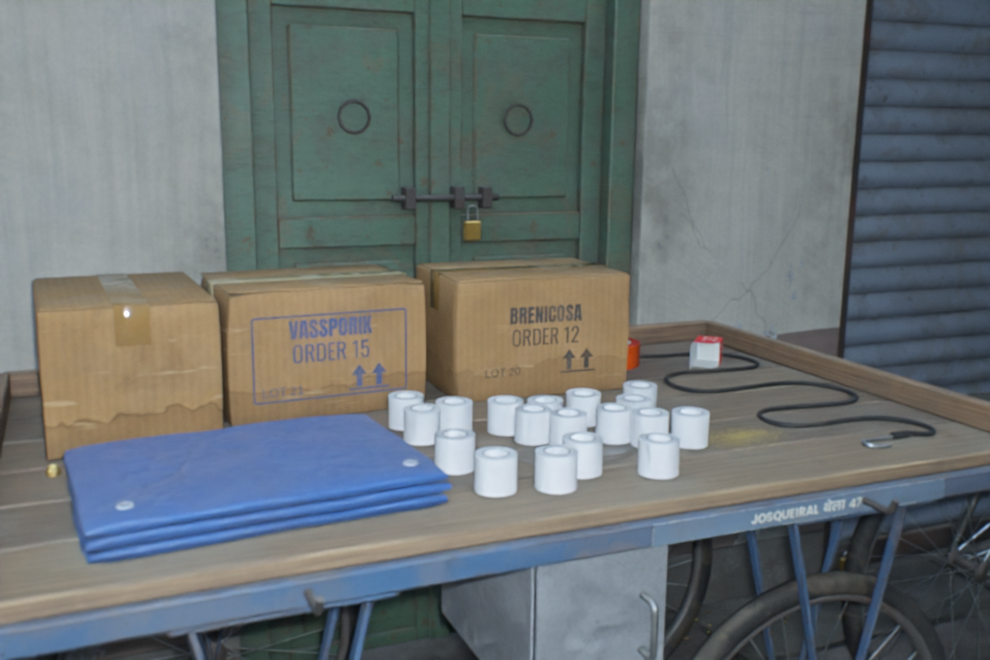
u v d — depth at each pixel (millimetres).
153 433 1489
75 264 1972
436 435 1395
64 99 1913
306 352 1631
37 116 1900
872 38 2699
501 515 1248
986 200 2967
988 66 2875
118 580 1060
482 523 1221
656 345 2262
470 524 1218
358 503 1221
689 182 2490
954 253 2956
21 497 1296
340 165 2234
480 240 2391
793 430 1622
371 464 1293
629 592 1337
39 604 1023
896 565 3025
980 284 3033
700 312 2574
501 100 2355
